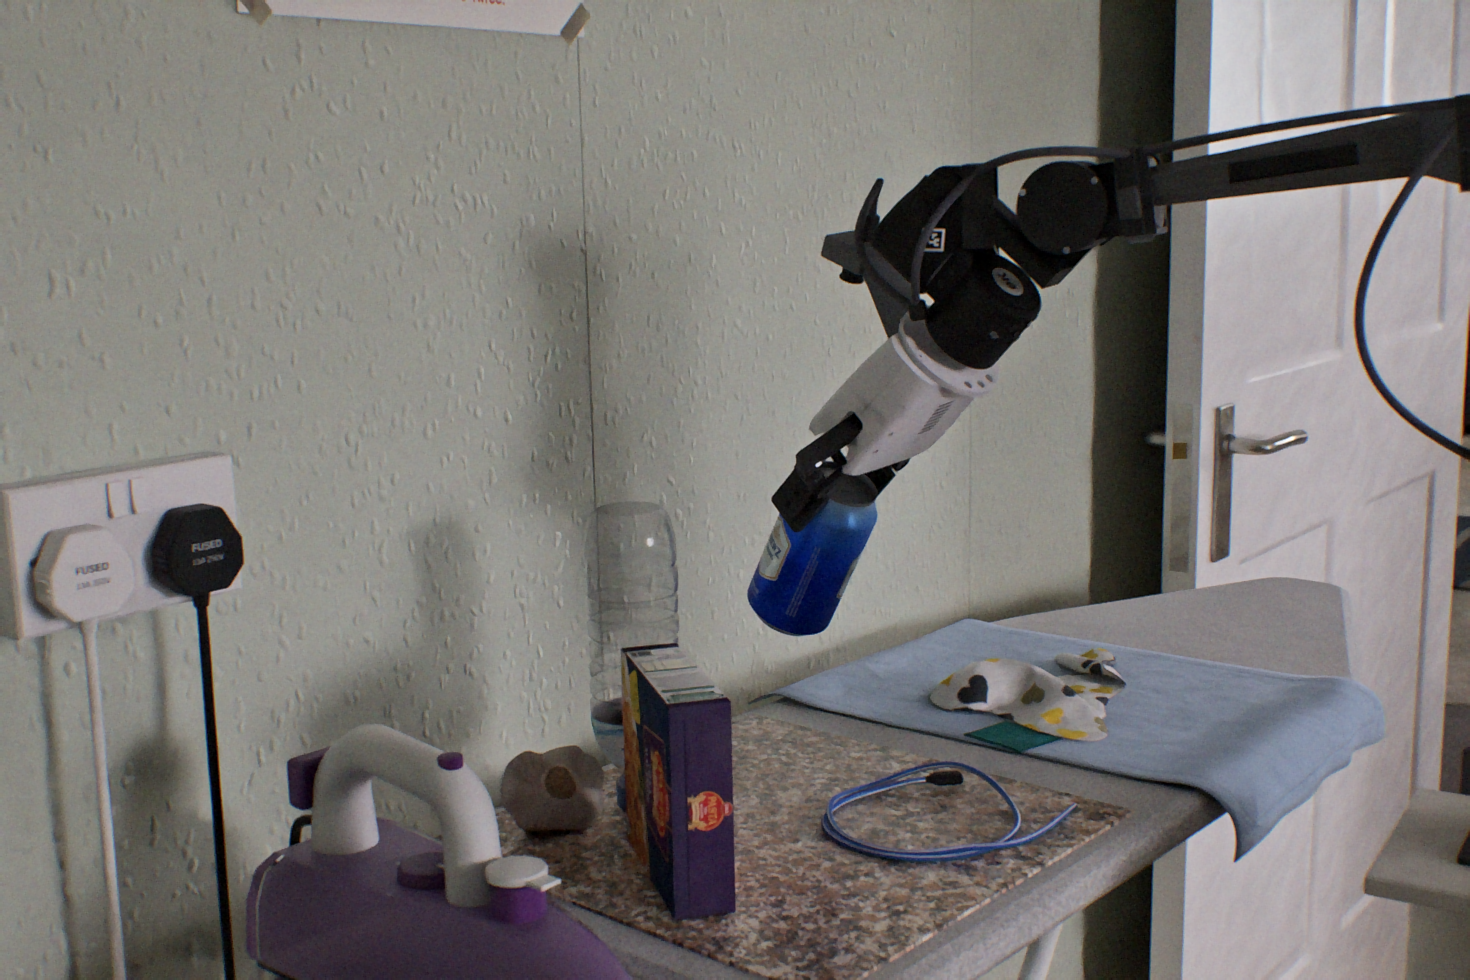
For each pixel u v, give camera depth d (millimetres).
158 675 1053
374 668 1180
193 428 1052
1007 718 1327
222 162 1046
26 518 943
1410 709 2514
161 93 1009
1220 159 979
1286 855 2167
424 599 1207
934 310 1075
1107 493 1947
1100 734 1277
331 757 957
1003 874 1034
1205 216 1768
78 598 949
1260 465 1952
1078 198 1006
